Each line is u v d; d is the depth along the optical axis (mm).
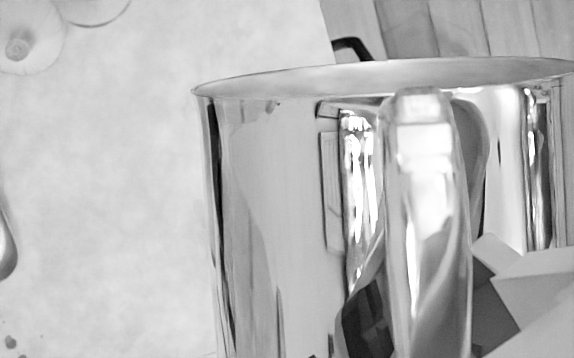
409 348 127
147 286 578
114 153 544
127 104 533
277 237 175
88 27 515
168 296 582
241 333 188
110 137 540
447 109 127
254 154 175
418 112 126
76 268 570
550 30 1483
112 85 528
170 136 542
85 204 555
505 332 142
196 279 578
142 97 532
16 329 584
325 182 168
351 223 167
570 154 179
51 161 543
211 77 530
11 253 560
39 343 589
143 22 516
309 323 175
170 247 568
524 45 1490
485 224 167
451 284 124
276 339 180
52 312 581
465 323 126
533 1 1463
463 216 125
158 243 567
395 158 125
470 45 1484
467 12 1463
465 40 1481
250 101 172
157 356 598
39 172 545
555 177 175
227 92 223
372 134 163
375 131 163
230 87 224
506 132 166
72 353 593
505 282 137
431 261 124
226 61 528
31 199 551
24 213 554
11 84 524
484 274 142
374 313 169
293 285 175
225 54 526
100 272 572
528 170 170
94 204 555
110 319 585
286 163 171
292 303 176
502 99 164
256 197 177
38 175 546
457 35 1477
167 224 563
